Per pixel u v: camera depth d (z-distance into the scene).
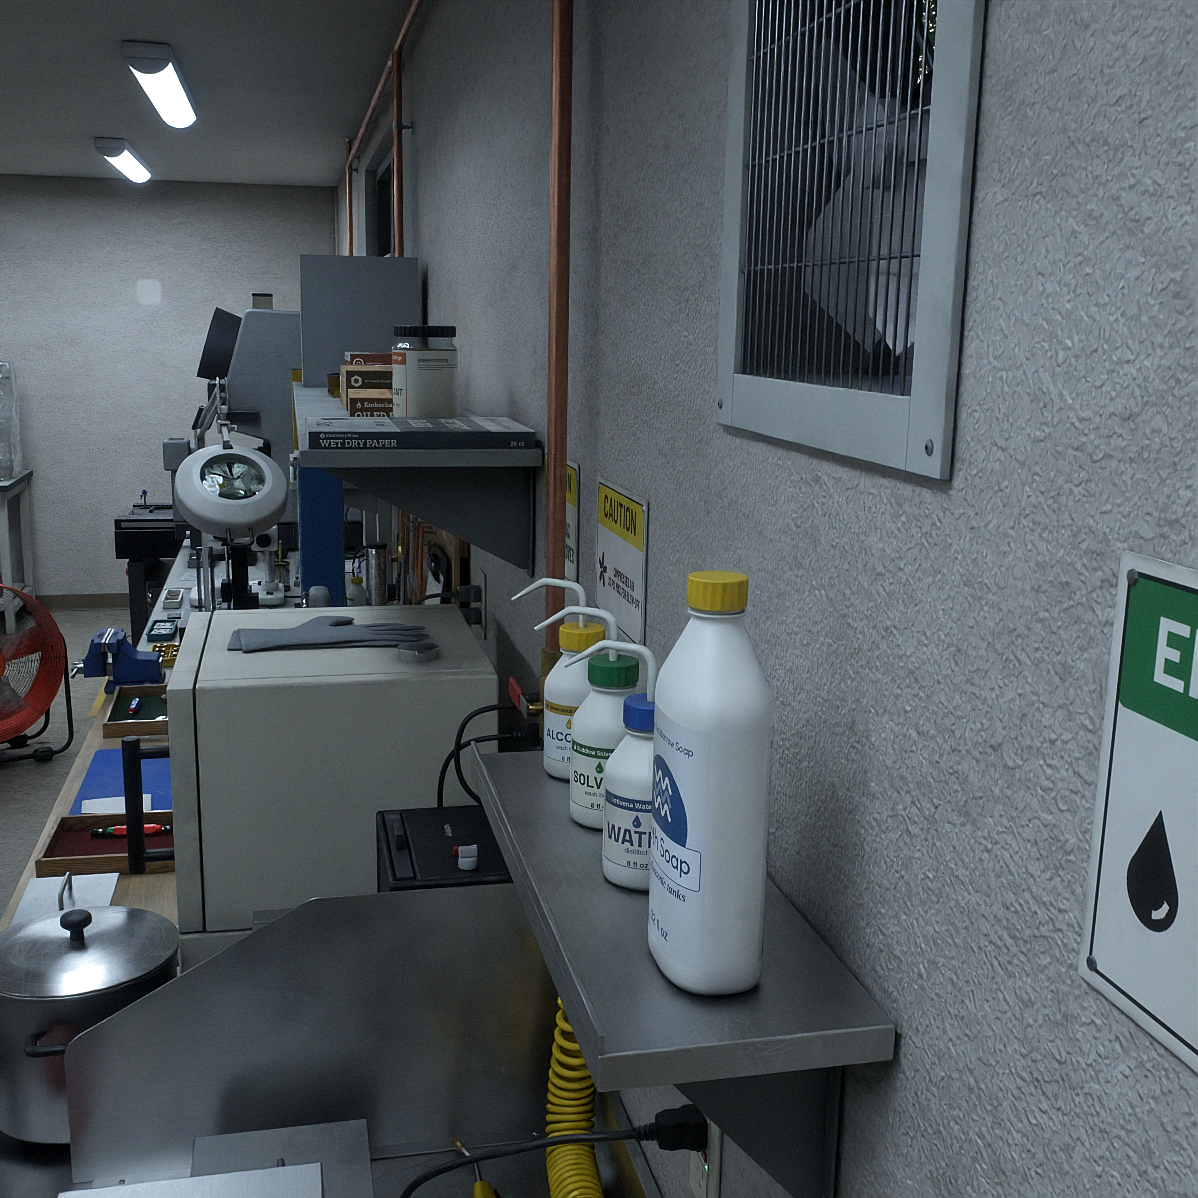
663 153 1.144
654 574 1.211
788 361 0.964
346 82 4.346
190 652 1.827
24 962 1.447
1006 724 0.617
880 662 0.748
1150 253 0.505
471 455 1.689
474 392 2.345
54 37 3.714
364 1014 1.429
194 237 7.837
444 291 2.744
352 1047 1.434
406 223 3.544
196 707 1.661
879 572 0.746
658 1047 0.704
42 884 2.008
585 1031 0.723
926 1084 0.707
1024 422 0.595
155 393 7.970
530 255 1.775
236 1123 1.423
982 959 0.645
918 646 0.702
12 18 3.480
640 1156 1.298
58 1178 1.406
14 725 5.418
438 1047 1.456
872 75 0.934
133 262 7.793
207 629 1.974
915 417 0.681
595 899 0.882
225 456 2.827
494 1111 1.488
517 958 1.455
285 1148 1.352
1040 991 0.595
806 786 0.863
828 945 0.834
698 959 0.750
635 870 0.890
